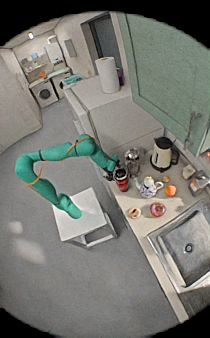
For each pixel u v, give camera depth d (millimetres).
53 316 1214
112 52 1406
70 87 1016
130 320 1081
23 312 1237
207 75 232
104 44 1415
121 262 1547
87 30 1286
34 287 1494
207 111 310
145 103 629
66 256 1709
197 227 911
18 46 2466
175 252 872
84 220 1181
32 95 3609
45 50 3005
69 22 1357
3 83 2105
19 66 2956
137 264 1492
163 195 957
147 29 286
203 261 763
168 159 972
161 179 1023
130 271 1462
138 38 360
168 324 916
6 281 1560
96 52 1645
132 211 934
